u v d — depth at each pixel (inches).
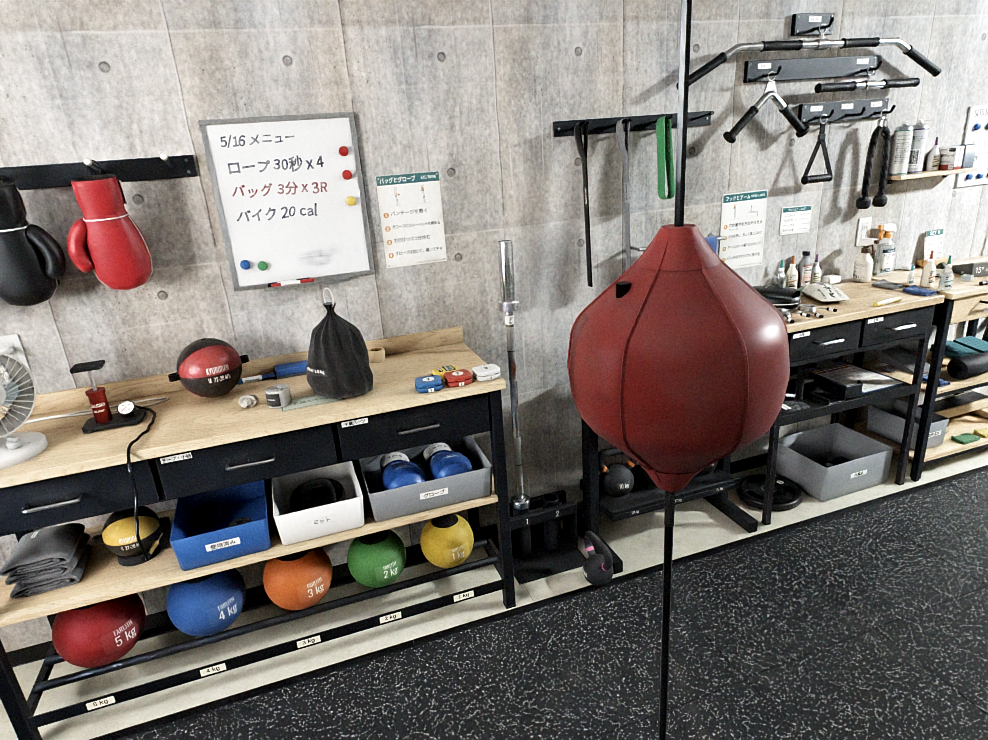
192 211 74.14
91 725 73.64
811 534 97.70
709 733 67.08
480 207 85.43
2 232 63.29
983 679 71.14
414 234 83.48
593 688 73.48
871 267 106.42
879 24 97.53
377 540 82.76
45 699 77.76
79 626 71.01
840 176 103.91
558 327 95.02
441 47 77.70
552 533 96.93
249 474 69.05
